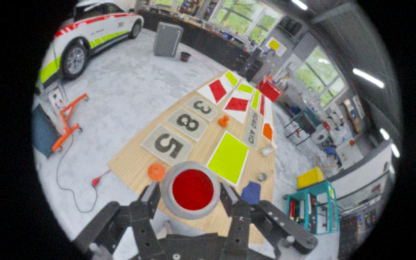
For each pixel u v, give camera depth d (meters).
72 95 0.748
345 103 2.812
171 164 0.357
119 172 0.257
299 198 1.396
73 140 0.593
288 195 1.407
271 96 2.298
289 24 2.087
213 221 0.302
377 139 1.821
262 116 0.908
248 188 0.437
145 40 2.704
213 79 0.901
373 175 0.627
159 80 1.834
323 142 3.945
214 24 3.383
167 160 0.359
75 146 0.589
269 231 0.058
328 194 0.812
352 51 1.424
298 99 3.516
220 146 0.508
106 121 0.969
